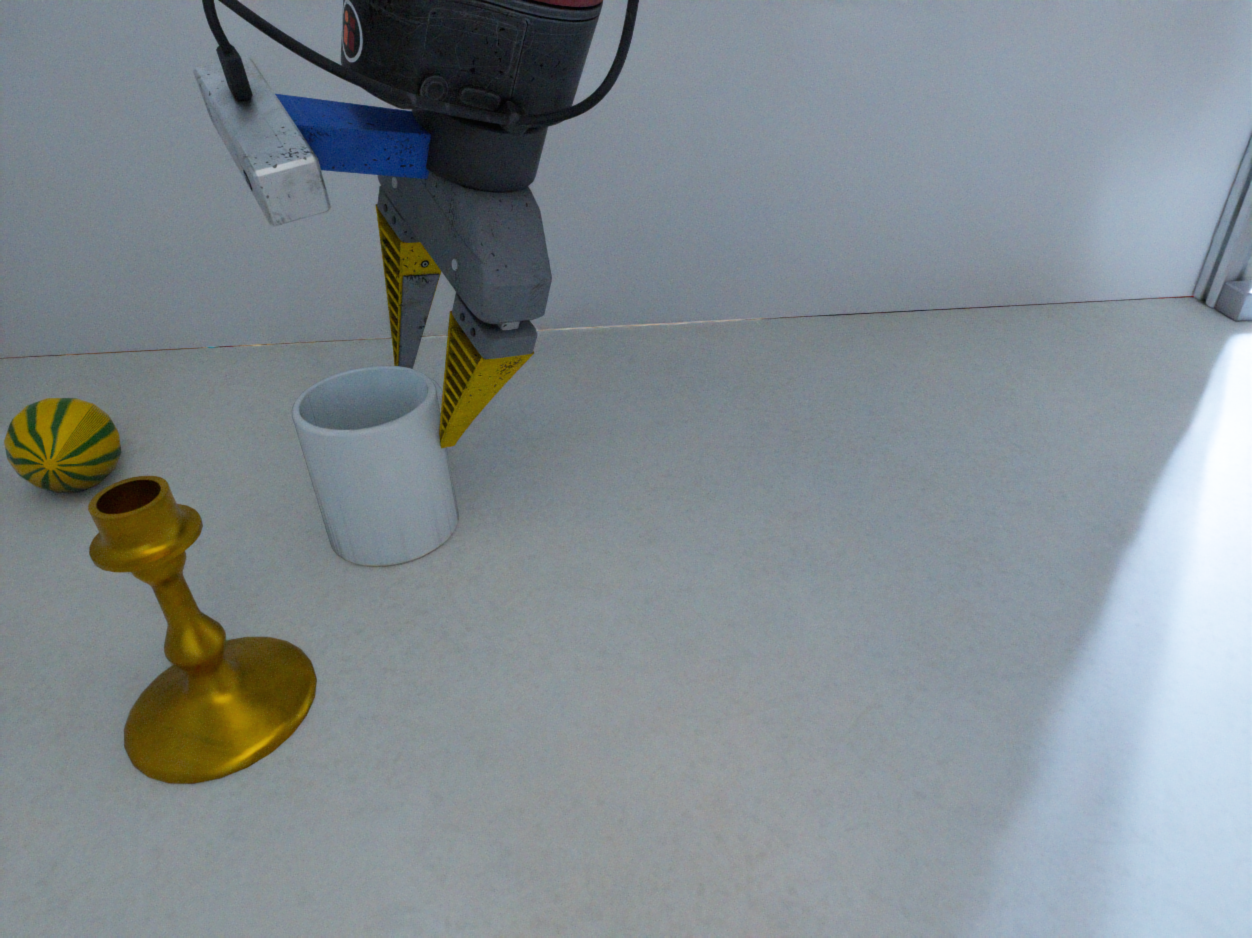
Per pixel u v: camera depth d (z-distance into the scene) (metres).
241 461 0.605
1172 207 0.737
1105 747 0.377
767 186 0.711
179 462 0.607
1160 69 0.673
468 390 0.437
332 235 0.718
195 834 0.357
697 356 0.719
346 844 0.351
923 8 0.641
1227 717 0.388
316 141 0.347
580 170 0.697
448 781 0.375
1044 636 0.434
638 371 0.699
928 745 0.381
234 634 0.457
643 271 0.748
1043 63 0.666
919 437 0.598
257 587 0.489
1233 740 0.378
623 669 0.426
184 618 0.375
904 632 0.440
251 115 0.335
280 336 0.768
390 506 0.478
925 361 0.696
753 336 0.748
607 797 0.365
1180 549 0.487
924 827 0.348
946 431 0.604
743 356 0.716
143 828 0.361
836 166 0.704
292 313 0.756
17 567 0.513
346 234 0.718
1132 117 0.693
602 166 0.696
